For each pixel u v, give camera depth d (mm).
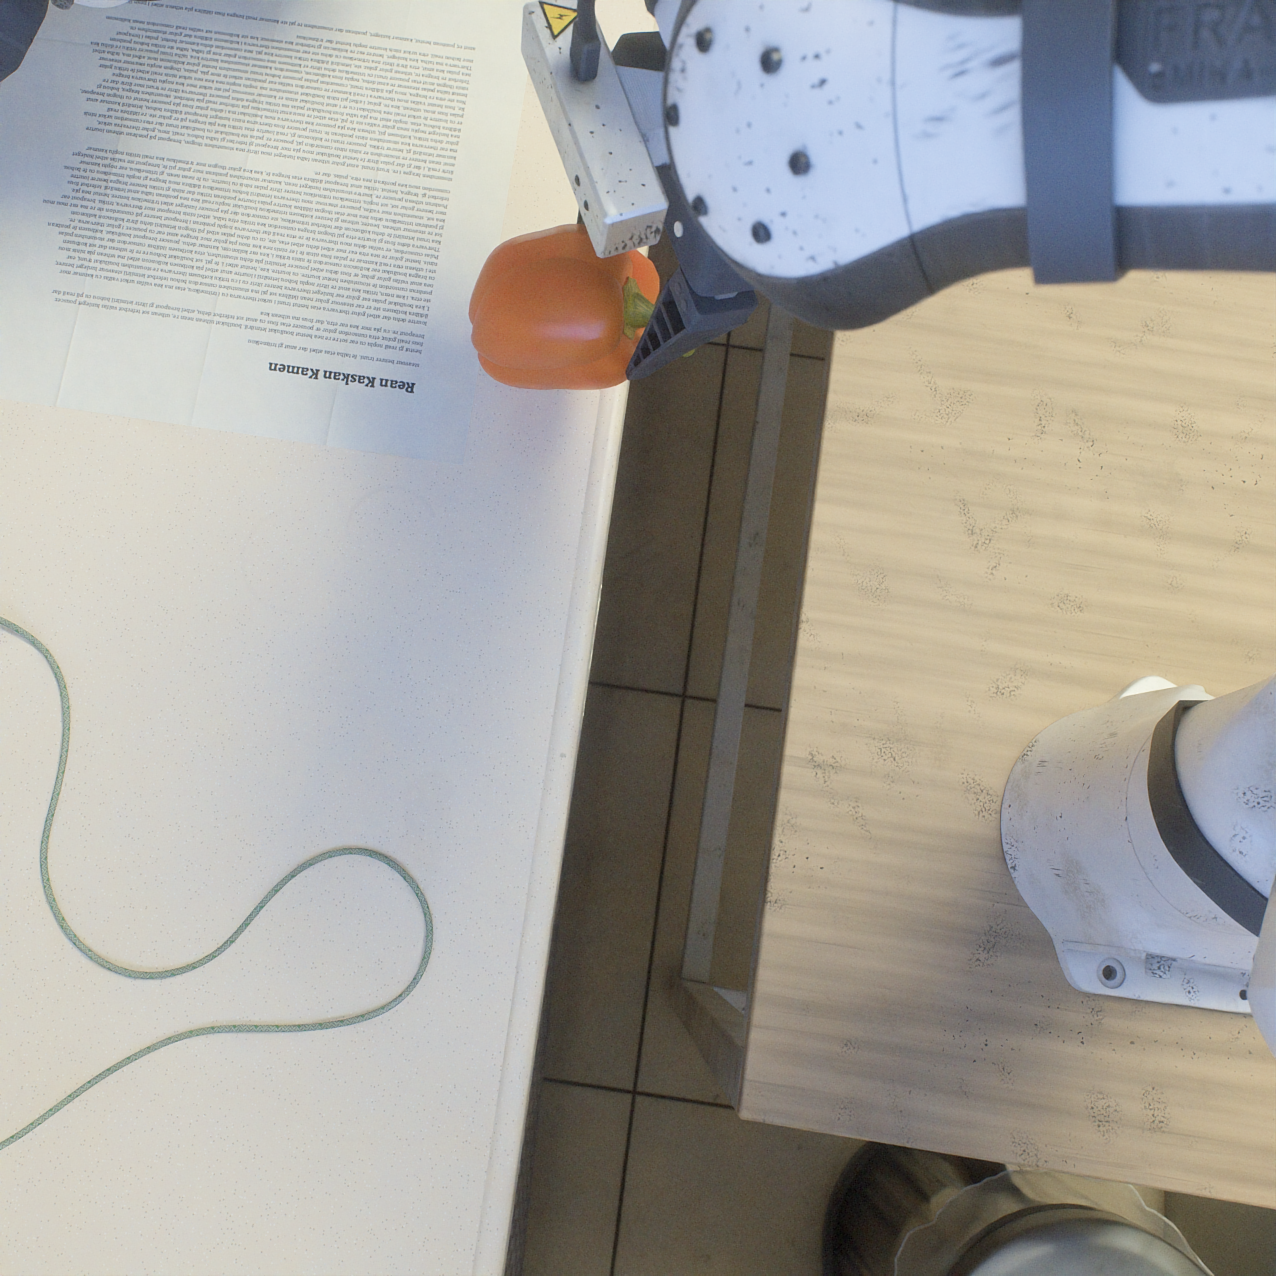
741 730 1509
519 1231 1366
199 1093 585
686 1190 1404
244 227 673
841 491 767
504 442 651
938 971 710
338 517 642
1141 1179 689
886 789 730
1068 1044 703
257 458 648
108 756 616
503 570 637
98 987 594
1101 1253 977
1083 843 640
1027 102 222
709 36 268
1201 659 749
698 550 1553
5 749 616
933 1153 1280
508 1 703
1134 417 779
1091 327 791
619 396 655
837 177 260
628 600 1539
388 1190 577
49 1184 576
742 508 1446
